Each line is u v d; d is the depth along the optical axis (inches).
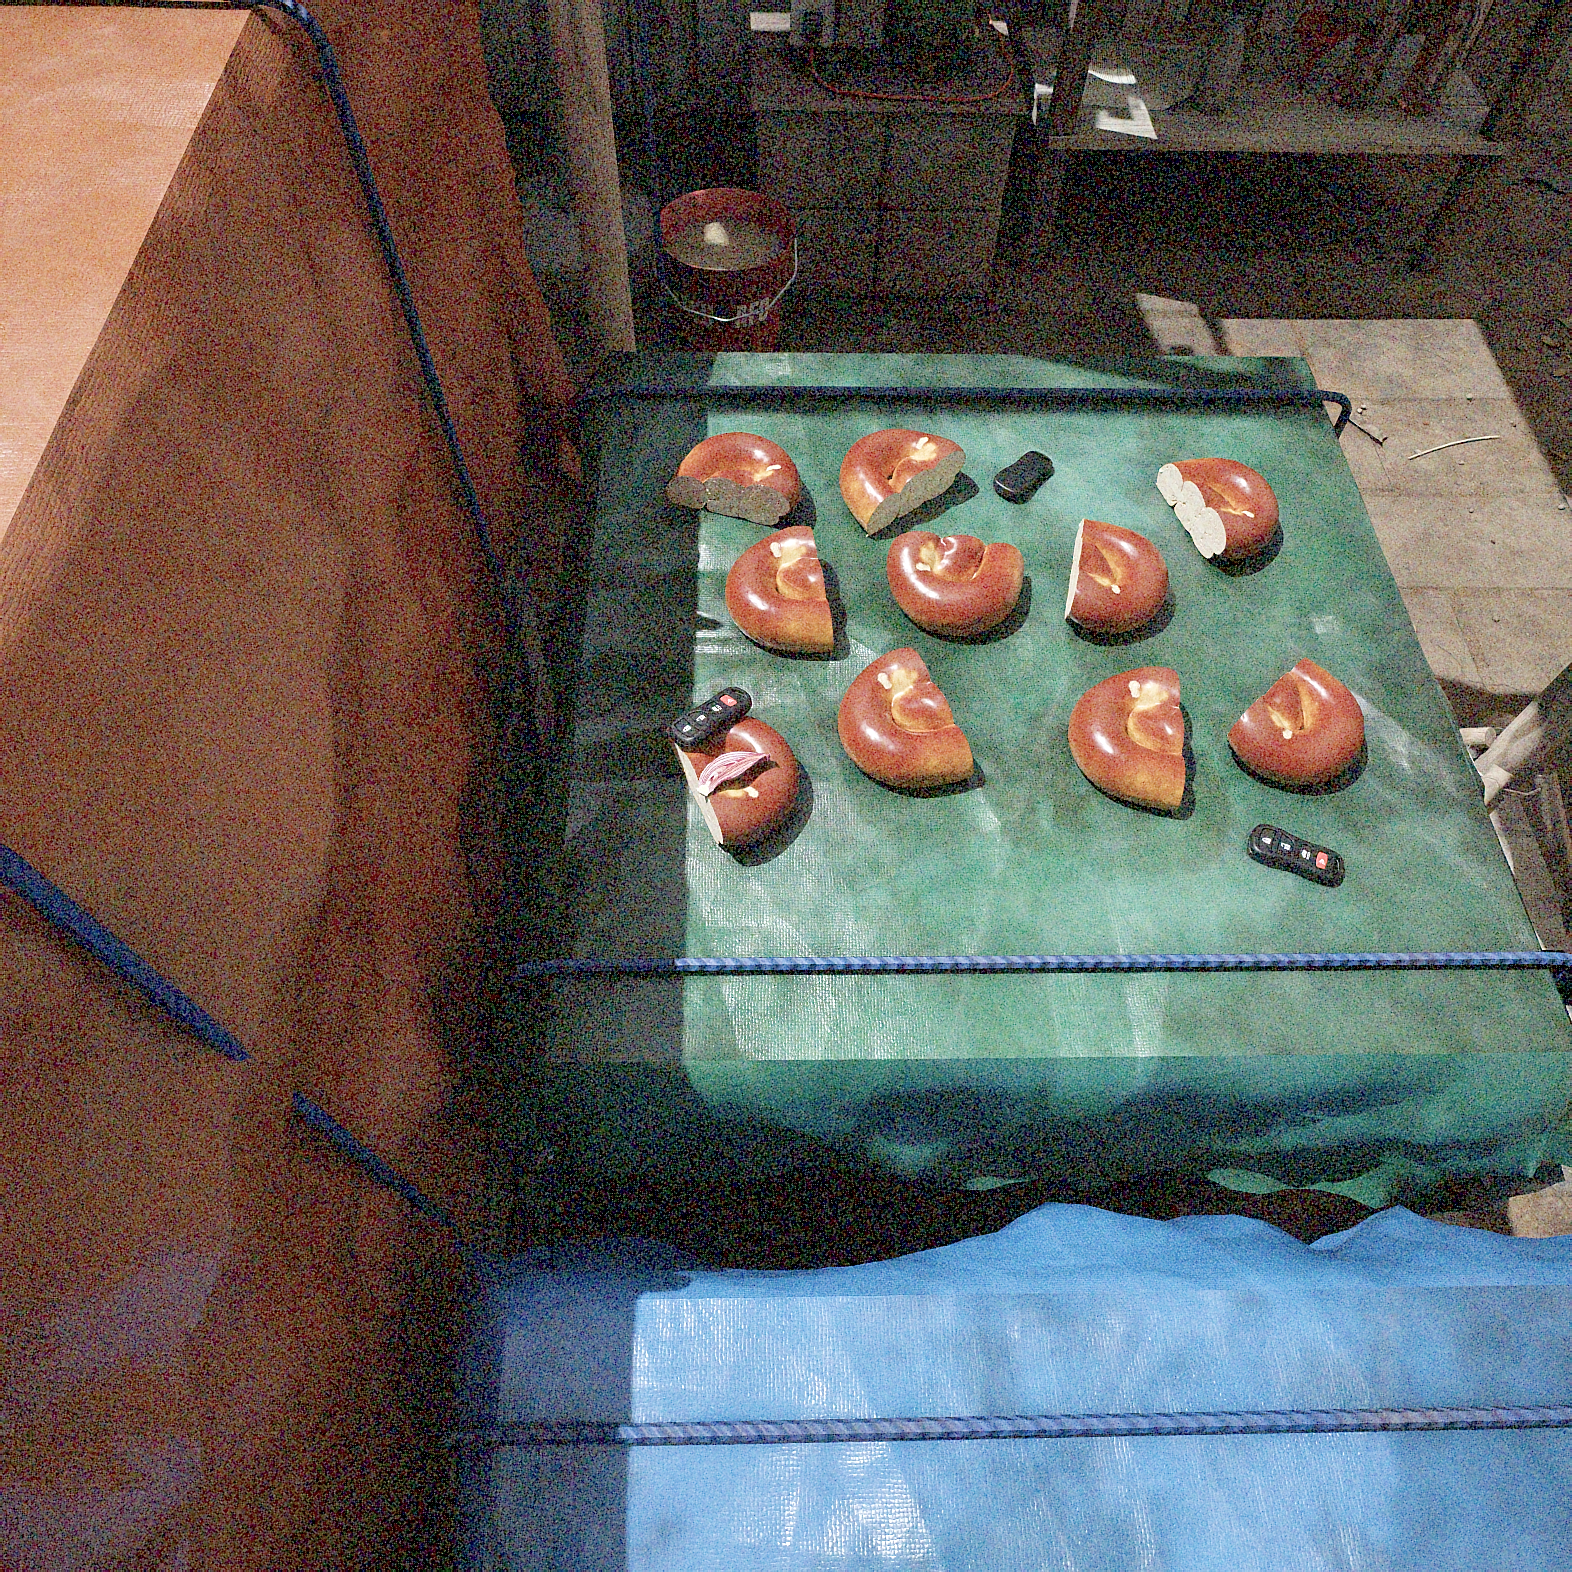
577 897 34.50
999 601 39.29
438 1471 32.14
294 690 23.61
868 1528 24.86
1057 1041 32.47
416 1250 31.99
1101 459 45.17
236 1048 21.30
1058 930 34.29
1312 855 35.30
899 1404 26.15
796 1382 26.34
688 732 35.23
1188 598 41.40
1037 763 37.45
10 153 22.79
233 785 21.52
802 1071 32.11
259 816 22.11
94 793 18.12
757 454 42.65
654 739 37.61
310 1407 23.76
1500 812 68.22
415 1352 30.22
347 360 28.40
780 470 41.95
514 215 45.05
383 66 30.57
